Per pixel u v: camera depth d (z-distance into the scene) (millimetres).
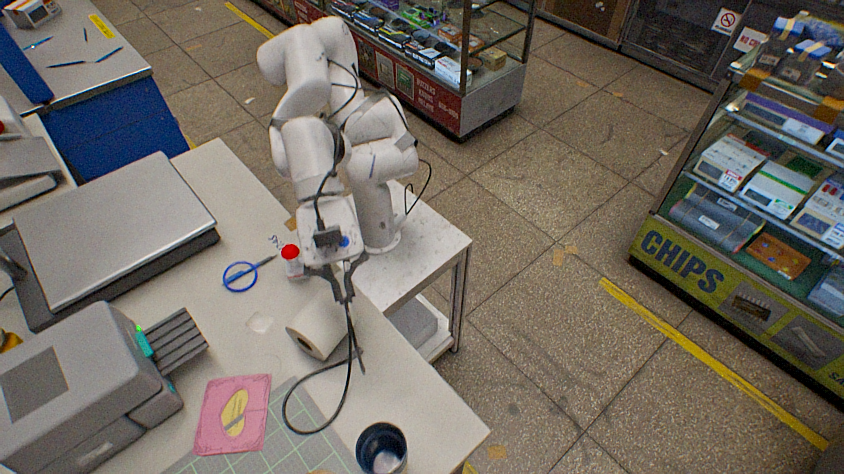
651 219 1794
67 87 1578
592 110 2745
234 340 942
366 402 858
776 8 2353
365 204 1094
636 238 1904
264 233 1124
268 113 2769
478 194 2313
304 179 731
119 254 987
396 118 1042
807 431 1573
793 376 1696
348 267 746
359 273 1189
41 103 1520
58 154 1324
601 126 2647
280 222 1146
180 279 1040
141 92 1698
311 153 730
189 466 790
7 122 1241
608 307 1891
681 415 1613
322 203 737
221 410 848
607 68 3035
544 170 2419
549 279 1982
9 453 656
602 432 1580
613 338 1803
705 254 1689
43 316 927
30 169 1176
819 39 1355
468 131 2512
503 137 2596
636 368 1724
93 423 723
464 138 2554
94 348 756
